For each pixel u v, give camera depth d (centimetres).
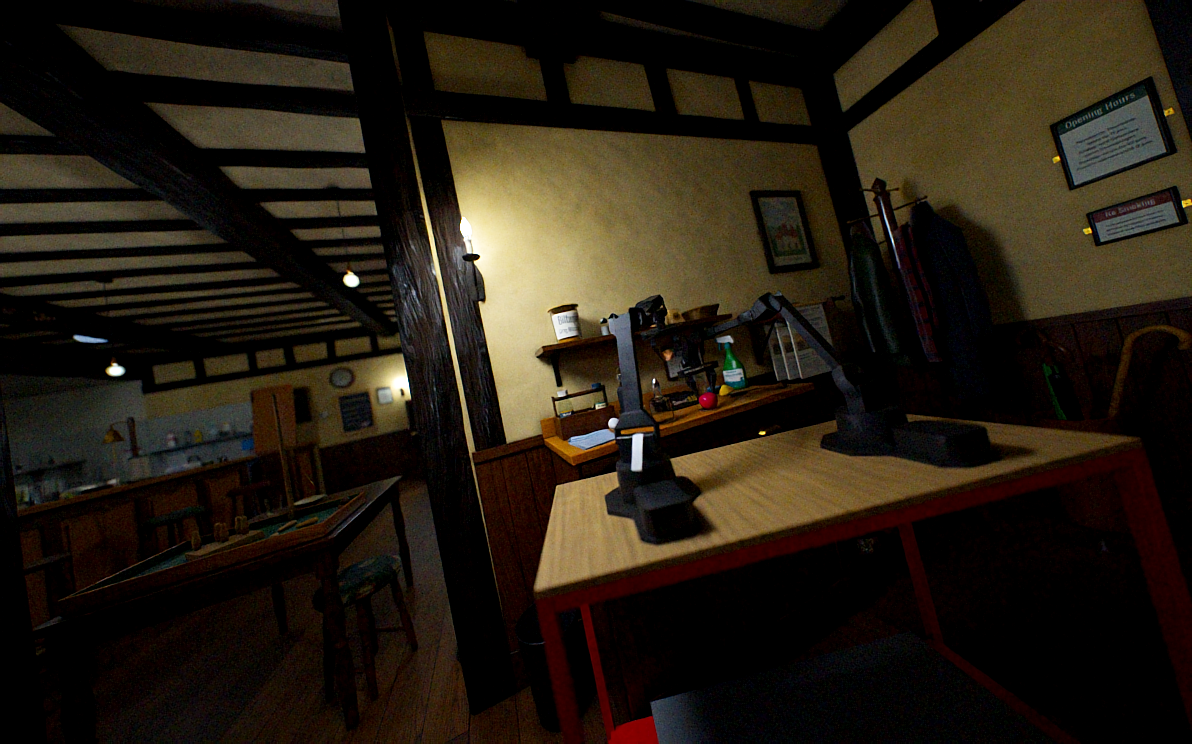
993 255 164.4
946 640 105.4
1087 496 136.5
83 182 199.5
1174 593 50.0
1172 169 120.5
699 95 190.3
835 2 190.4
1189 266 120.8
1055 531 140.4
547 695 103.3
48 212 215.2
